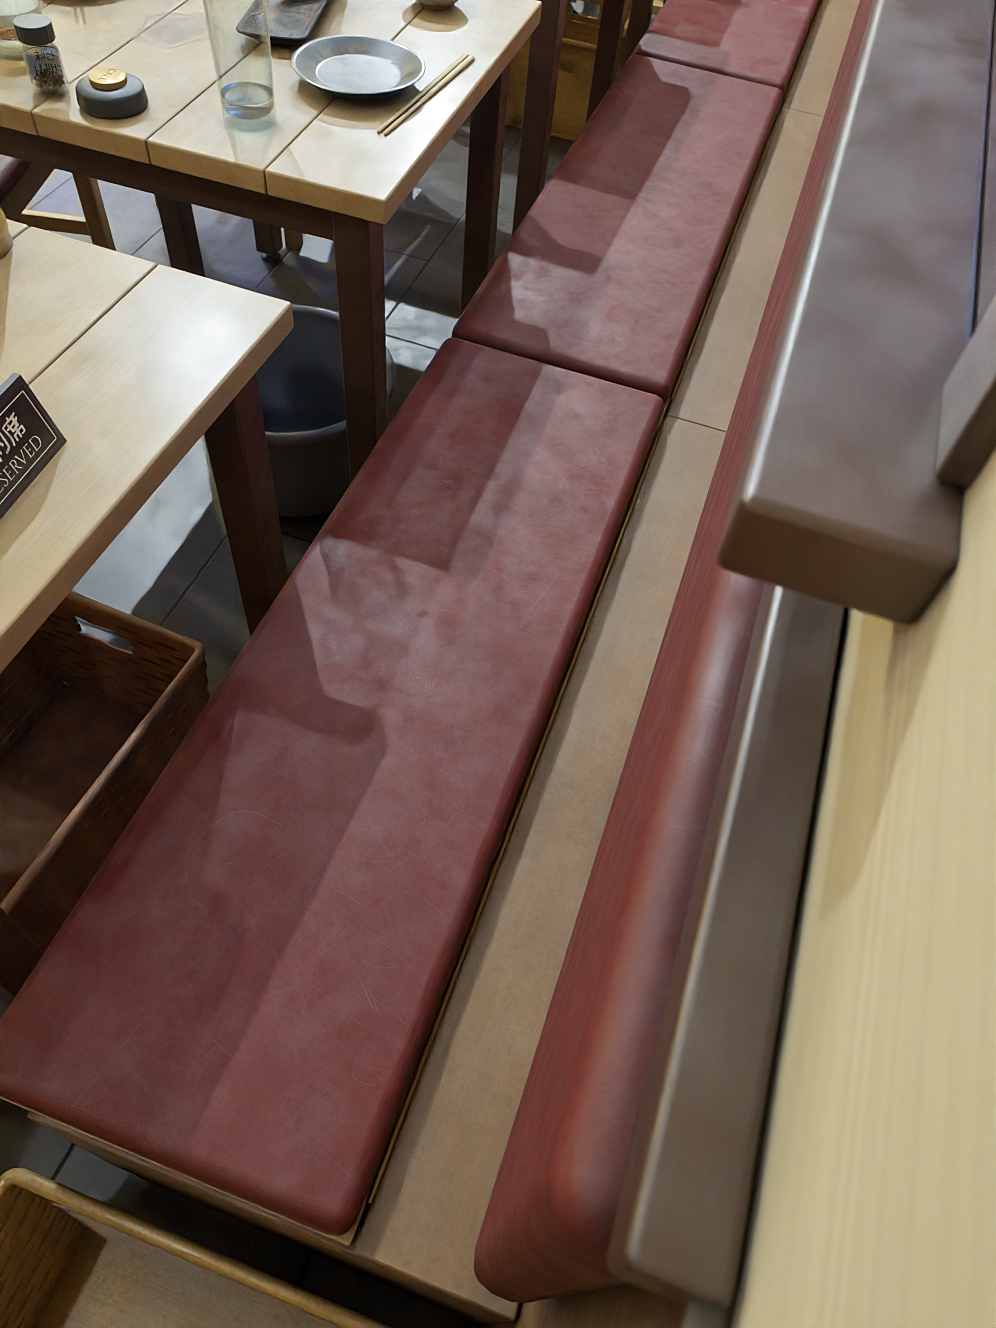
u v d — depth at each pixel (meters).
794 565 0.263
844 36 2.108
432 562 1.037
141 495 0.729
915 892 0.203
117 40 1.143
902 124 0.394
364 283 1.100
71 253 0.879
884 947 0.210
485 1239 0.490
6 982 0.832
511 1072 0.769
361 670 0.945
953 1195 0.147
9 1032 0.720
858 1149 0.188
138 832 0.824
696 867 0.318
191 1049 0.724
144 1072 0.712
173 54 1.134
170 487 1.671
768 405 0.278
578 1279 0.321
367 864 0.825
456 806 0.865
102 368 0.788
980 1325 0.129
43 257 0.872
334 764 0.880
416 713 0.920
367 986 0.763
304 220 1.074
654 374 1.268
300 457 1.486
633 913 0.313
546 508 1.101
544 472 1.137
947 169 0.373
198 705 1.246
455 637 0.979
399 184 1.006
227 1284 0.929
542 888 0.864
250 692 0.918
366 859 0.827
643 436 1.194
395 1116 0.725
